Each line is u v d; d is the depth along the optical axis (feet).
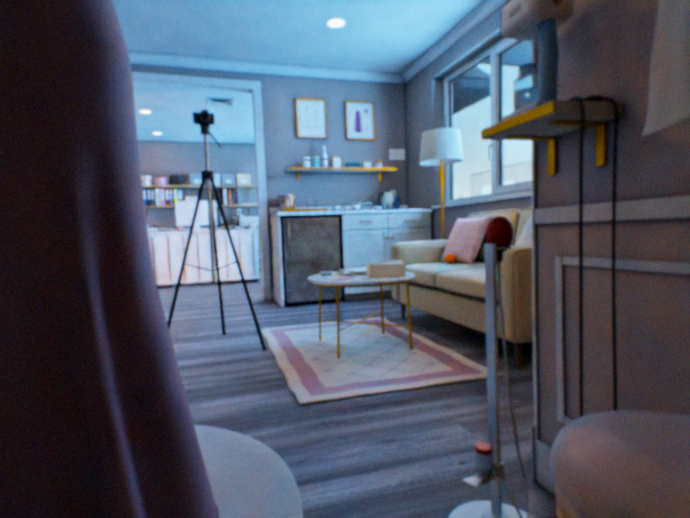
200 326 11.272
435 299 9.227
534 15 3.082
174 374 2.396
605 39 3.112
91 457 2.017
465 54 12.699
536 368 3.903
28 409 1.849
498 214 10.120
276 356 8.121
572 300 3.495
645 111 2.857
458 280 8.132
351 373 7.037
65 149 1.980
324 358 7.923
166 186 25.482
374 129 16.153
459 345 8.549
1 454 1.779
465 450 4.552
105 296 2.122
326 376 6.936
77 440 2.009
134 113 2.384
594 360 3.331
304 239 13.735
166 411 2.293
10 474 1.785
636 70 2.905
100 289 2.099
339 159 15.700
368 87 16.085
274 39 13.054
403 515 3.568
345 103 15.784
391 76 16.181
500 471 3.221
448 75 14.319
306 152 15.543
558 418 3.687
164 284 20.081
